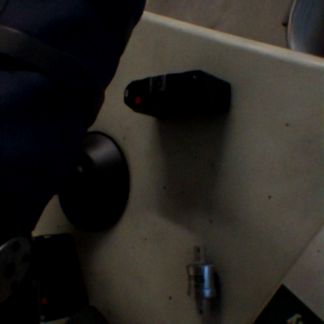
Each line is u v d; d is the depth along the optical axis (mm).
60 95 218
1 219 204
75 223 593
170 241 505
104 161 549
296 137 428
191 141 499
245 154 458
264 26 1271
